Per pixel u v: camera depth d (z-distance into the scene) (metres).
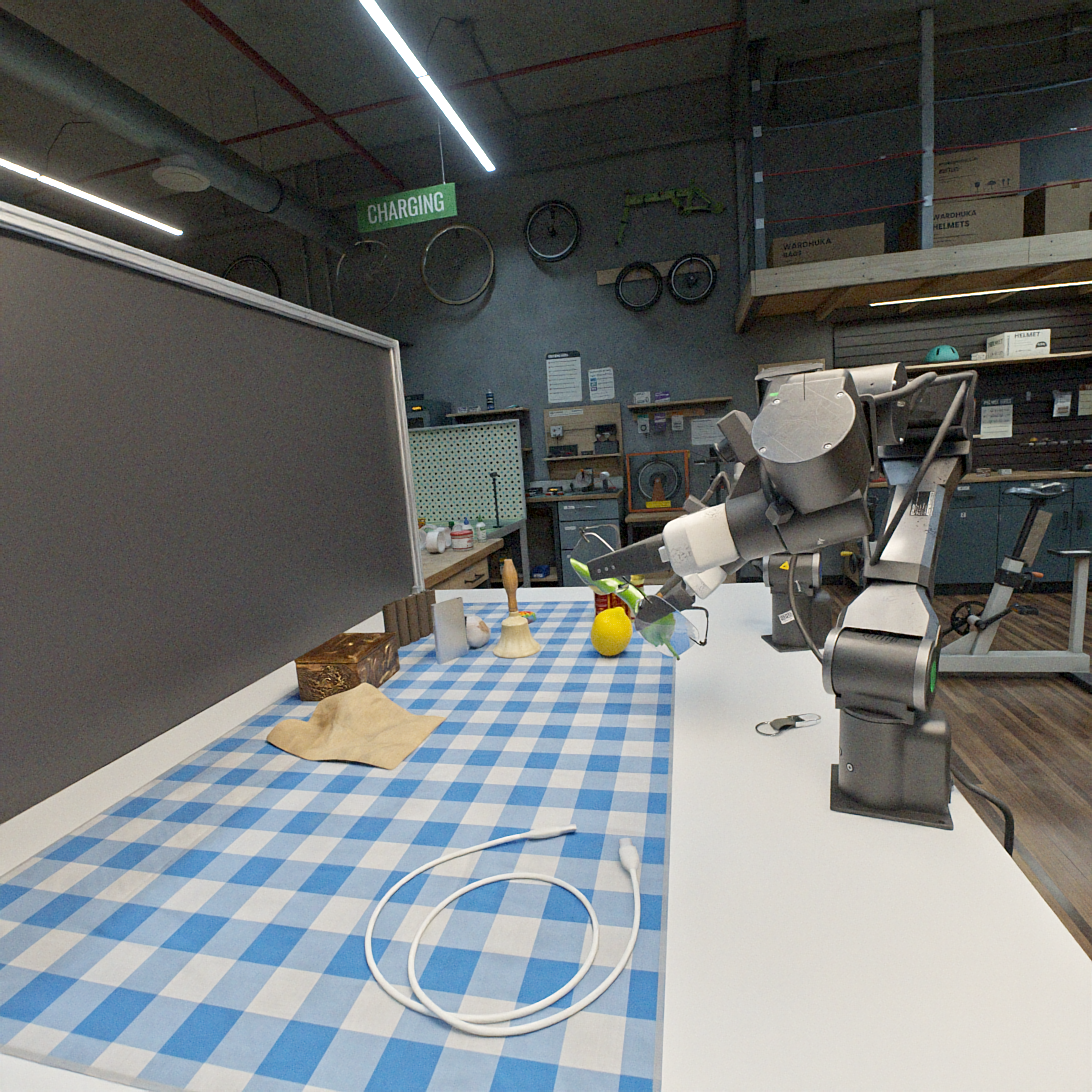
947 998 0.338
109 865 0.514
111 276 0.733
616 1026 0.338
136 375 0.765
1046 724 2.382
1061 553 2.684
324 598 1.154
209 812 0.589
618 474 5.102
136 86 4.003
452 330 5.233
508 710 0.781
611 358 4.971
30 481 0.632
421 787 0.610
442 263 5.151
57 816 0.598
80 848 0.541
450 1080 0.314
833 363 4.600
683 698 0.779
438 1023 0.348
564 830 0.514
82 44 3.555
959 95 4.084
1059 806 1.868
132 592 0.749
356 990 0.374
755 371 4.737
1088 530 4.016
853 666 0.508
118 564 0.731
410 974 0.378
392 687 0.891
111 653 0.717
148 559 0.774
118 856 0.526
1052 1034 0.311
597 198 4.778
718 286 4.691
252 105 4.348
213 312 0.898
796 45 3.370
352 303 5.398
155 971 0.397
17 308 0.623
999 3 3.089
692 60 4.220
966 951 0.368
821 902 0.419
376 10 2.752
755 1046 0.321
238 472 0.940
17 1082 0.324
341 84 4.198
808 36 3.296
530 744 0.685
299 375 1.101
